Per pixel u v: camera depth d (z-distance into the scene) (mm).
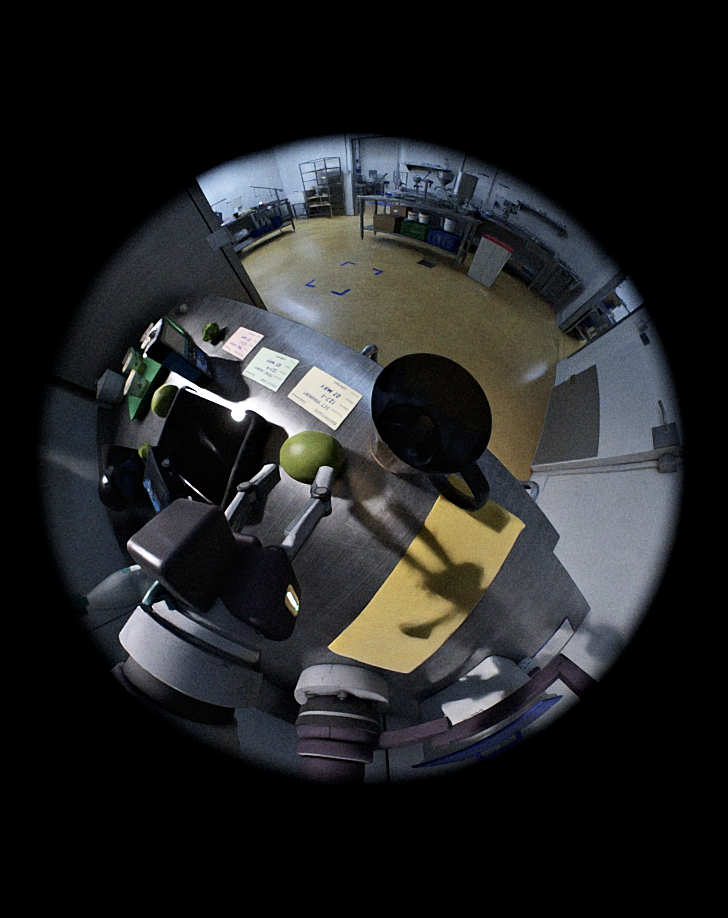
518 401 1127
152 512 210
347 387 218
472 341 1203
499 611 172
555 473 808
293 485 207
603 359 426
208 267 333
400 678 162
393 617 180
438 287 1307
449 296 1285
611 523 274
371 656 170
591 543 345
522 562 181
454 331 1219
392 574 189
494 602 176
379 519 200
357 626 180
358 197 749
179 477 174
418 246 1476
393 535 197
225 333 247
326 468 134
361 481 205
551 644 153
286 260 1495
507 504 194
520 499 194
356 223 1703
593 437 504
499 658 163
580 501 525
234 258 390
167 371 249
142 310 223
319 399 217
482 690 112
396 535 197
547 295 1313
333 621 184
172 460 171
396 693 154
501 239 1010
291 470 155
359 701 111
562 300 1130
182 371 171
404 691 155
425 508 199
